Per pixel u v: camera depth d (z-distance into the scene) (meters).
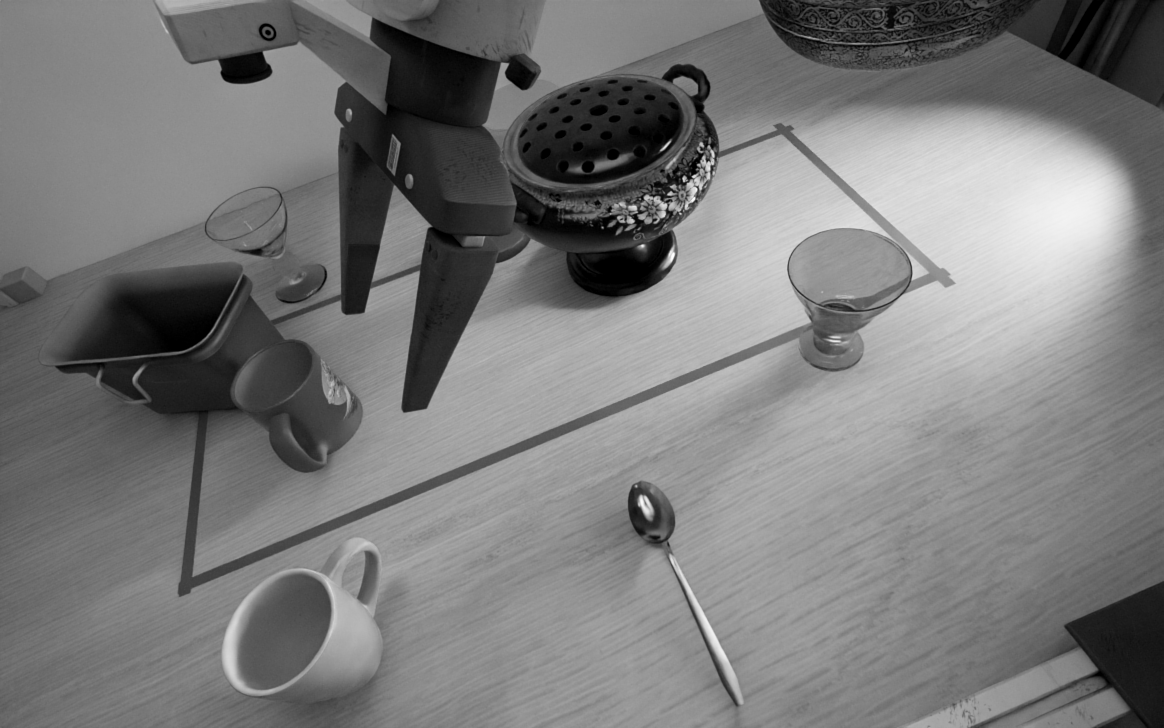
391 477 0.618
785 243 0.705
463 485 0.596
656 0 0.957
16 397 0.810
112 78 0.800
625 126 0.566
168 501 0.655
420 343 0.271
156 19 0.770
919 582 0.466
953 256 0.647
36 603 0.610
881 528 0.495
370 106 0.258
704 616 0.475
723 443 0.568
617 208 0.554
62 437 0.747
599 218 0.555
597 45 0.980
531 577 0.528
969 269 0.633
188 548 0.614
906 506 0.502
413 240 0.846
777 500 0.526
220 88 0.850
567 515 0.556
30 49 0.751
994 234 0.654
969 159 0.729
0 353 0.876
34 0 0.719
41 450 0.740
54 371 0.827
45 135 0.823
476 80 0.237
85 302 0.673
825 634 0.458
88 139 0.843
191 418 0.723
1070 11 1.476
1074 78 0.779
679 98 0.613
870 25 0.531
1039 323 0.579
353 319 0.772
